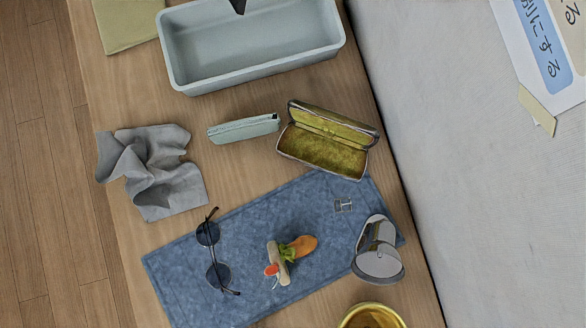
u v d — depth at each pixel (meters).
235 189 0.857
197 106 0.880
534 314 0.471
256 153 0.866
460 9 0.449
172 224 0.848
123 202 0.854
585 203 0.339
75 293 1.718
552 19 0.316
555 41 0.320
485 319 0.620
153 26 0.896
